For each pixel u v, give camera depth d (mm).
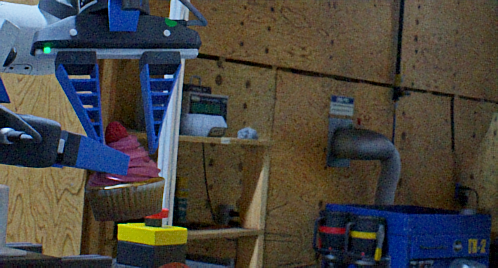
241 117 4791
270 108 4991
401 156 6146
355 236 4970
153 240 1504
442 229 5123
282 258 5078
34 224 2977
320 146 5376
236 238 4505
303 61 5236
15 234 2927
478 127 7110
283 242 5086
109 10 944
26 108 2969
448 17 6687
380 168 5927
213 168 4611
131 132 3526
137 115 4082
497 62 7389
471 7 6995
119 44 965
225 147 4687
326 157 5427
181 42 983
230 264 4076
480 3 7124
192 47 996
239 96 4777
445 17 6649
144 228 1515
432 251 5053
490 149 7296
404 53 6170
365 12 5769
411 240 4981
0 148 799
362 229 4960
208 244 4578
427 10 6428
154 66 974
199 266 1578
